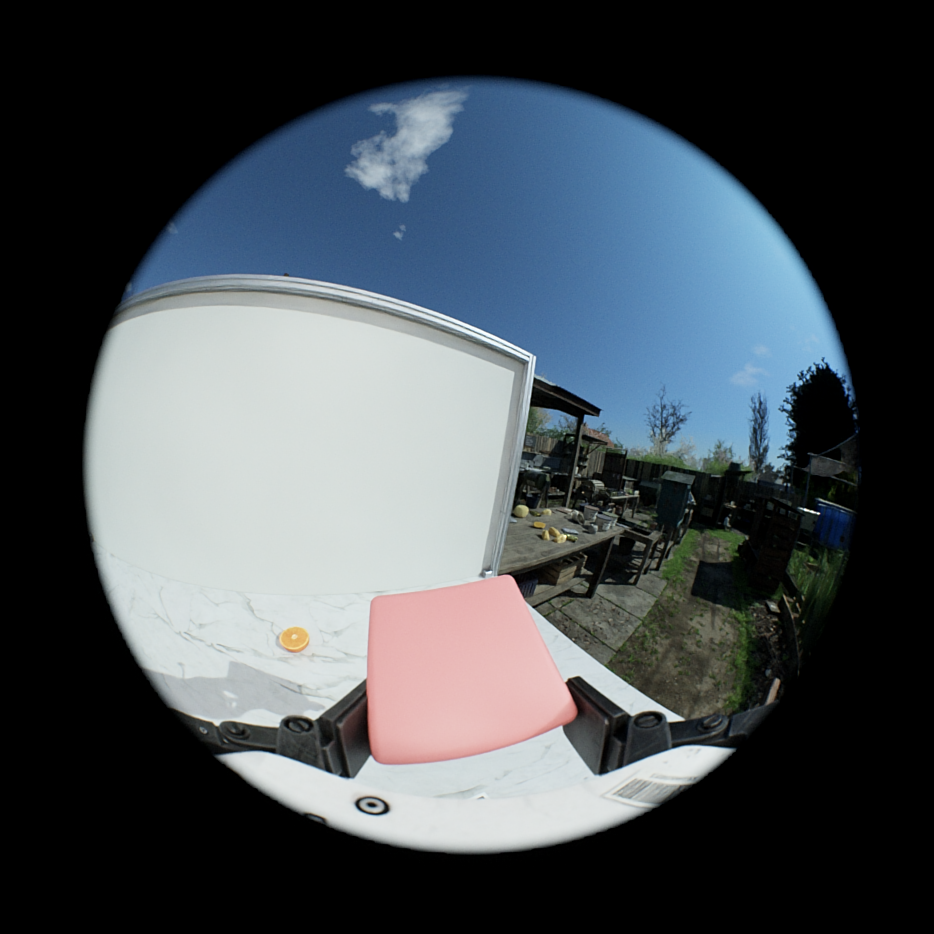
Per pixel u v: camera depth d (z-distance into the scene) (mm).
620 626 1388
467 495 707
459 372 621
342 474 507
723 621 1079
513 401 738
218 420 322
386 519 585
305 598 473
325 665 303
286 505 442
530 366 714
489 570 798
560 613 1604
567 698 51
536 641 75
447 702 53
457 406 637
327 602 490
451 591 99
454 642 75
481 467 716
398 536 610
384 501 574
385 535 590
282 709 162
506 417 734
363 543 560
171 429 241
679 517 2207
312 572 492
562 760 158
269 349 361
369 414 518
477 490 724
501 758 177
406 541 625
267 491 413
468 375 637
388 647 70
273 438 407
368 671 60
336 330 435
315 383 437
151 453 203
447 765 158
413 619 84
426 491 633
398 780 113
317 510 486
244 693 142
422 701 52
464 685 59
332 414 472
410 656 68
